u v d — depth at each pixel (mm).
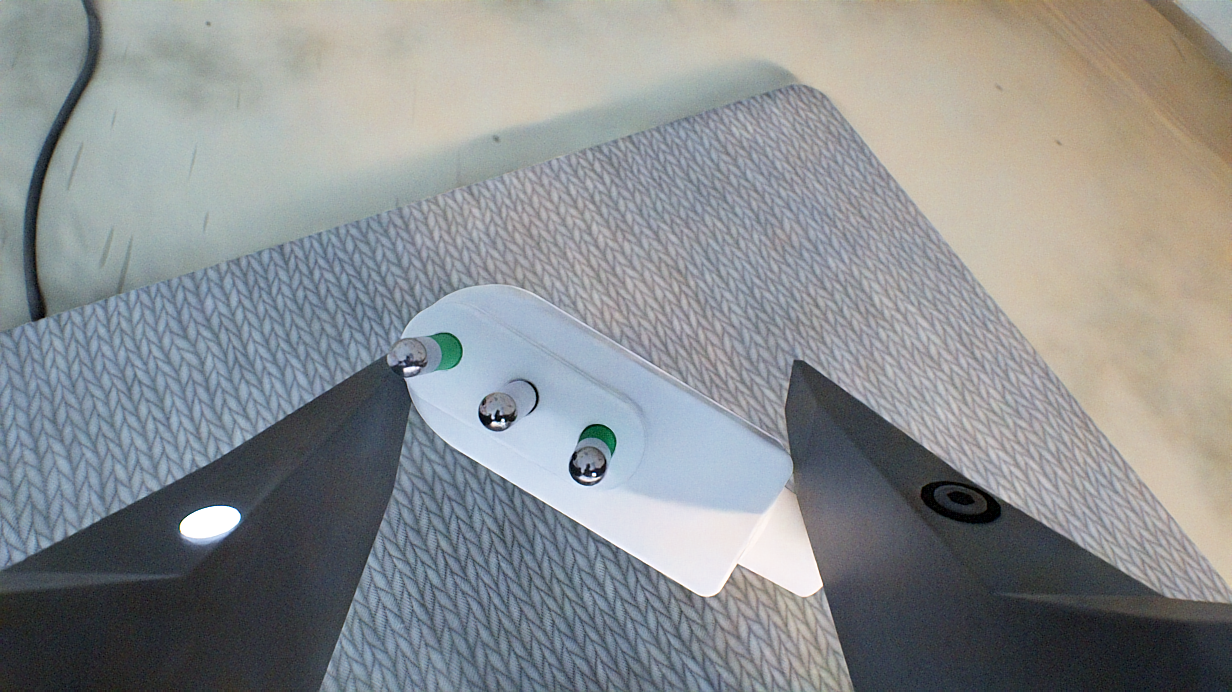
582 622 189
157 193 236
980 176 286
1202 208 293
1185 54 337
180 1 274
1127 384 250
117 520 79
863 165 273
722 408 127
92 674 61
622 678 184
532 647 184
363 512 109
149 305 213
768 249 250
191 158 244
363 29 280
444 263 231
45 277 218
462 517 197
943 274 255
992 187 284
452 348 111
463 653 182
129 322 210
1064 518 219
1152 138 308
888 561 92
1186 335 263
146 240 228
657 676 185
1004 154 293
